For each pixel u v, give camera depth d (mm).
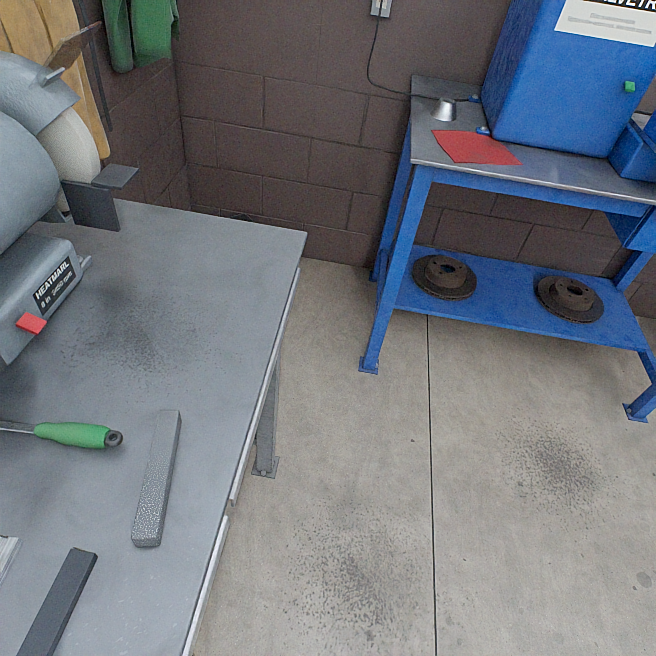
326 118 1780
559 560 1387
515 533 1429
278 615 1203
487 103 1392
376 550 1346
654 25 1049
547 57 1123
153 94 1600
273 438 1322
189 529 475
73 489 489
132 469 512
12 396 558
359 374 1803
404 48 1577
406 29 1537
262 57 1659
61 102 582
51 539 453
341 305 2070
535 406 1792
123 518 475
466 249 2119
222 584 1239
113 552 451
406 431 1644
